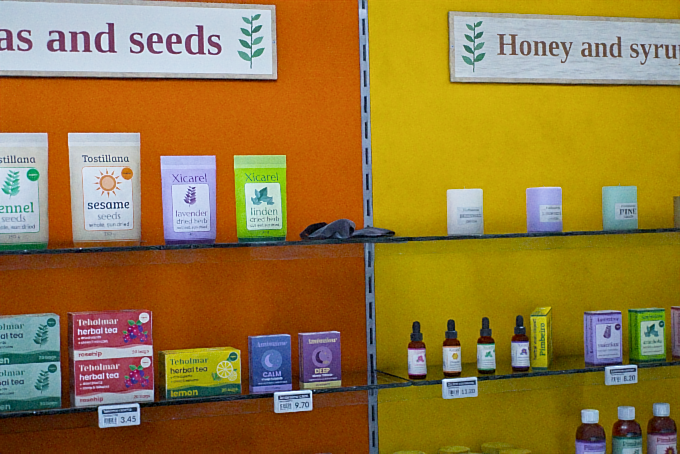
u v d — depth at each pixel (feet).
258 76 7.623
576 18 8.396
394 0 7.960
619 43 8.513
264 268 7.668
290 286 7.727
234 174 7.598
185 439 7.501
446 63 8.089
